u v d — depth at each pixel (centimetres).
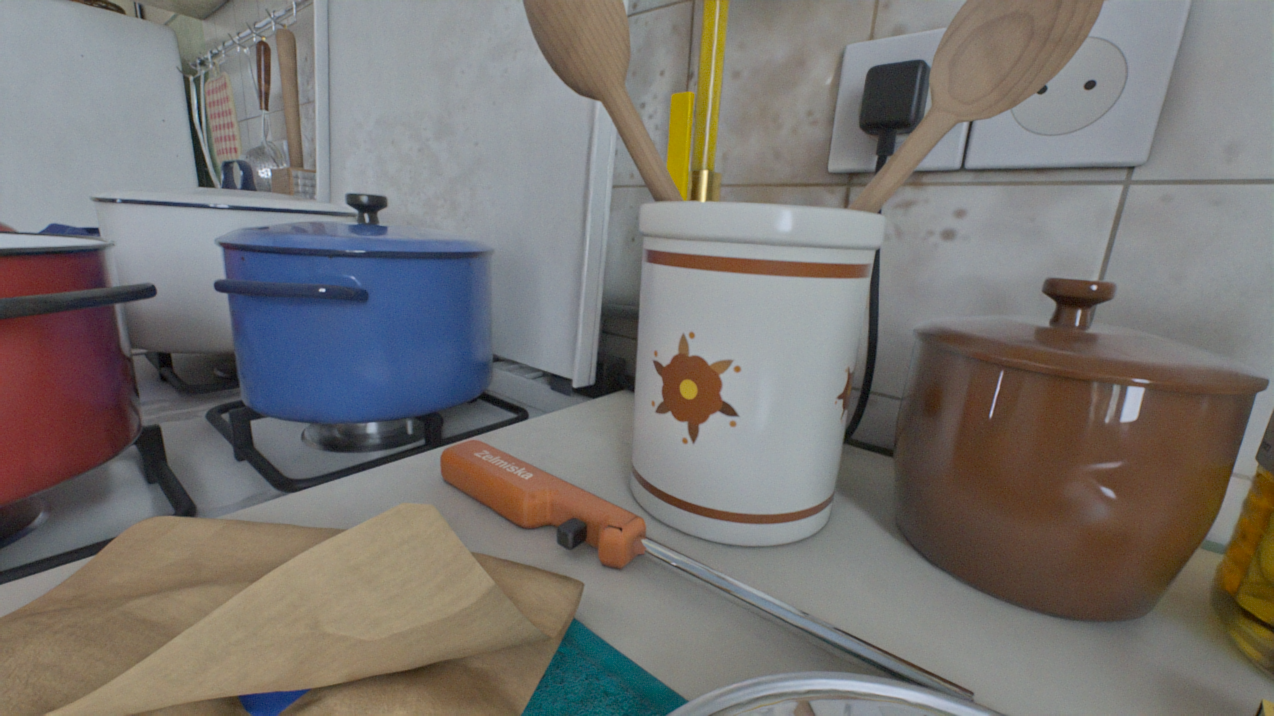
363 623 13.3
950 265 34.0
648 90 46.8
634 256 50.8
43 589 19.8
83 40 111.8
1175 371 18.1
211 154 138.2
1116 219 28.7
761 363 22.7
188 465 38.9
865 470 34.4
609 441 36.7
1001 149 30.6
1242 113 25.3
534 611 18.1
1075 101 28.3
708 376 23.5
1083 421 19.0
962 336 22.5
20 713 11.4
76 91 112.4
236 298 36.0
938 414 23.0
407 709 14.5
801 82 38.2
